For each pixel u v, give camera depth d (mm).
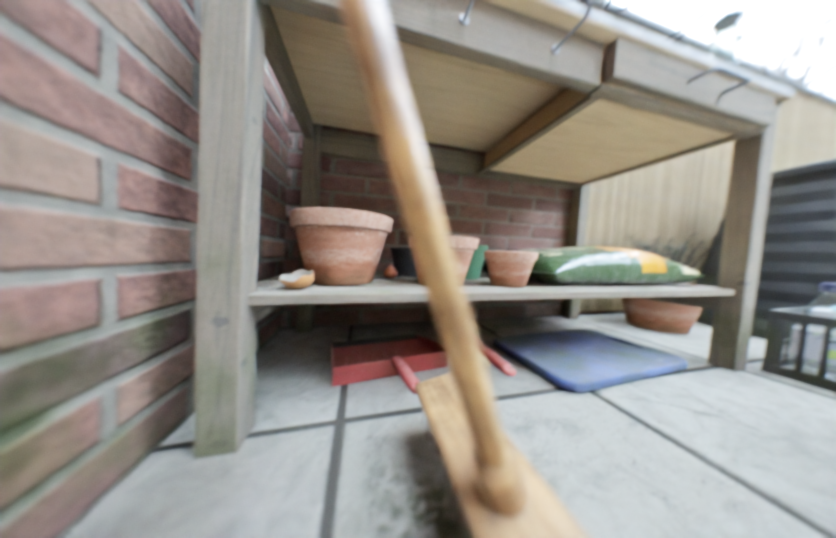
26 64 157
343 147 702
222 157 254
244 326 277
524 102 539
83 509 205
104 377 216
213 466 257
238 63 252
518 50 344
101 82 202
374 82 115
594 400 405
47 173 171
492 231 889
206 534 196
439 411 244
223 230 258
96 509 212
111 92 210
